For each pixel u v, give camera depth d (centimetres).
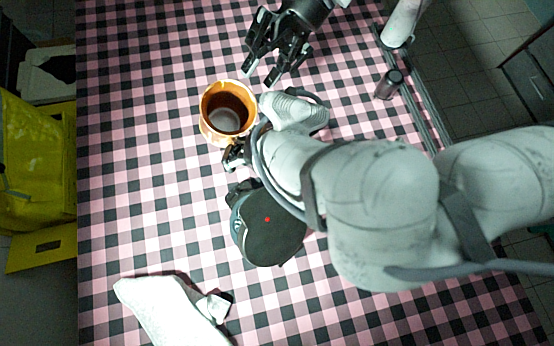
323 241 76.5
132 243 73.7
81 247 72.7
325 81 94.5
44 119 99.0
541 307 145.2
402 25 88.8
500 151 16.4
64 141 94.8
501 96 190.3
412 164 13.7
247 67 42.1
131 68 92.5
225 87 45.2
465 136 178.2
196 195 79.0
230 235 75.8
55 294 113.8
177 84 91.2
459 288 74.0
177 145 83.9
